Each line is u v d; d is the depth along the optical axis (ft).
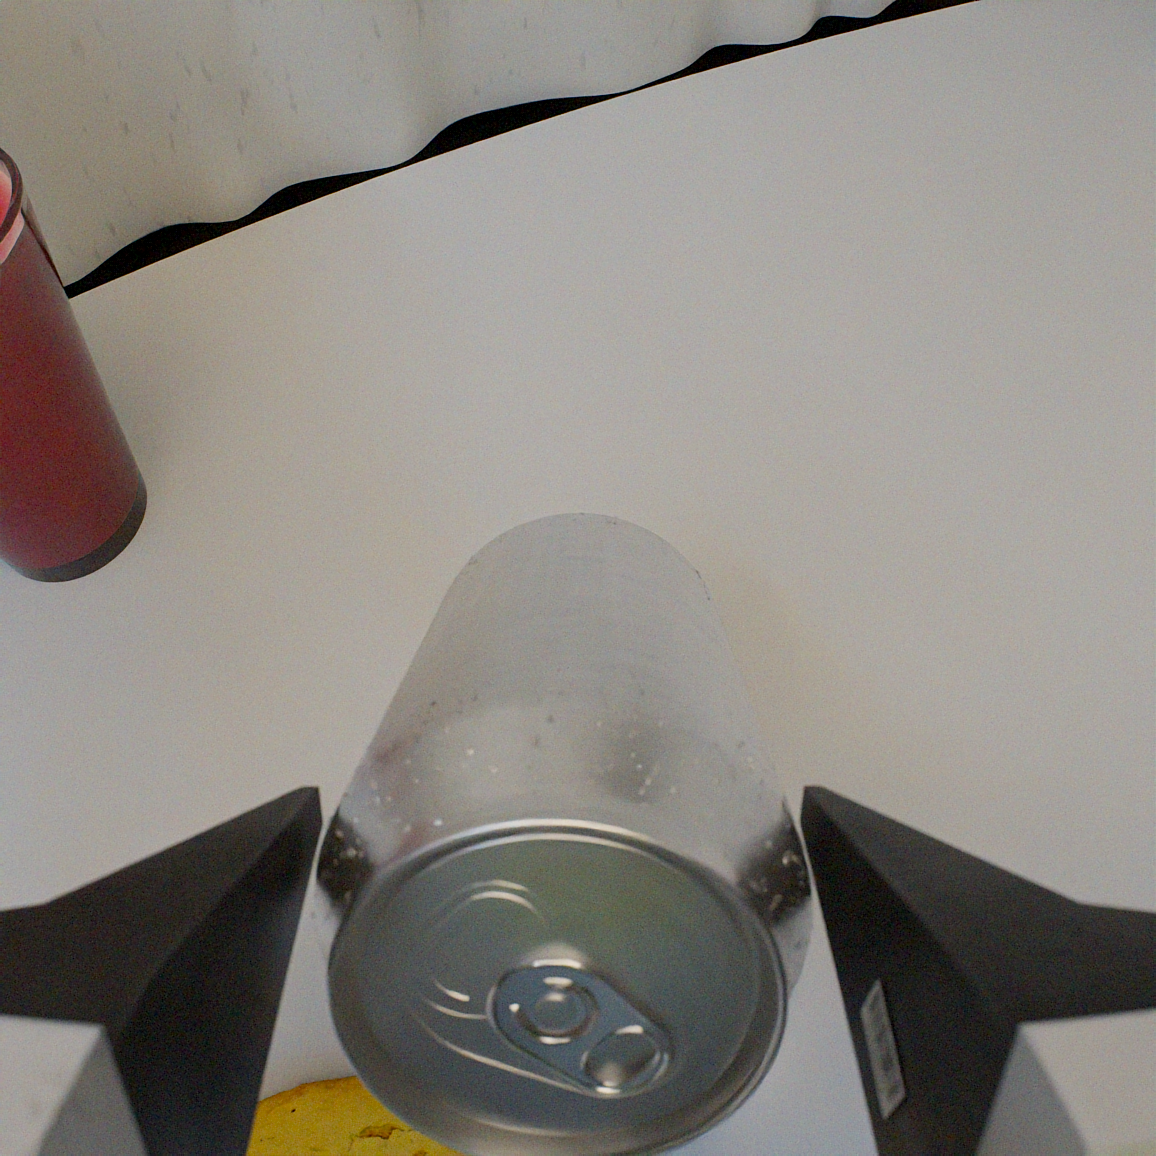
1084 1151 0.167
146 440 1.198
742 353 1.302
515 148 1.520
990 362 1.316
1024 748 1.023
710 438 1.225
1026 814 0.985
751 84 1.646
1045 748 1.024
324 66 1.298
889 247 1.431
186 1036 0.245
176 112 1.230
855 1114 0.833
